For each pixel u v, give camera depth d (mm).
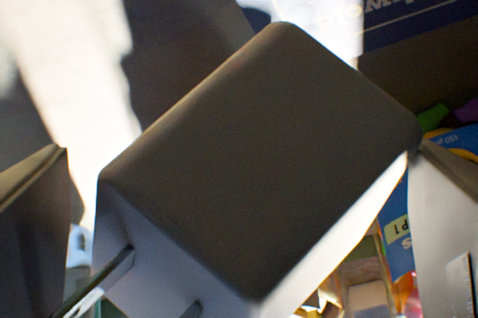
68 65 499
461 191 122
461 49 518
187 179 131
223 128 136
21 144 545
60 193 146
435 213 135
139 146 134
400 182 525
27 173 133
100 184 133
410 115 142
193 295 136
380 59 518
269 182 133
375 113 141
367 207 144
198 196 130
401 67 525
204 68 511
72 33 482
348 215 135
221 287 127
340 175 135
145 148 133
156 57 501
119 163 132
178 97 527
